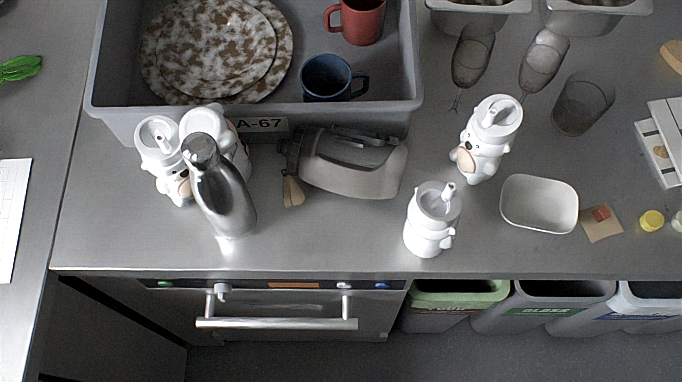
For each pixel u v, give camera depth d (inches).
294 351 67.44
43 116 38.77
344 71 36.56
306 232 35.63
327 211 36.16
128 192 36.66
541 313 53.31
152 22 40.74
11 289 34.28
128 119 34.34
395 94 39.23
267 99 39.08
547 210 36.08
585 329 61.38
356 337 60.81
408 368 66.70
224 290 37.98
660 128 37.78
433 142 38.00
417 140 38.06
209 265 34.83
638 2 37.47
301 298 42.57
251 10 40.99
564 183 35.62
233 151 32.03
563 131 38.31
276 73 39.14
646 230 35.63
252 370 66.63
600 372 66.51
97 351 43.12
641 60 40.45
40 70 40.17
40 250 35.20
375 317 49.15
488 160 34.38
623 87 39.61
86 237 35.52
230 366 66.80
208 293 41.32
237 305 45.08
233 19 41.02
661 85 39.67
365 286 38.78
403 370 66.61
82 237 35.52
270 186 36.81
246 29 40.79
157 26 40.65
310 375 66.41
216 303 44.46
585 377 66.30
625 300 46.76
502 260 34.94
